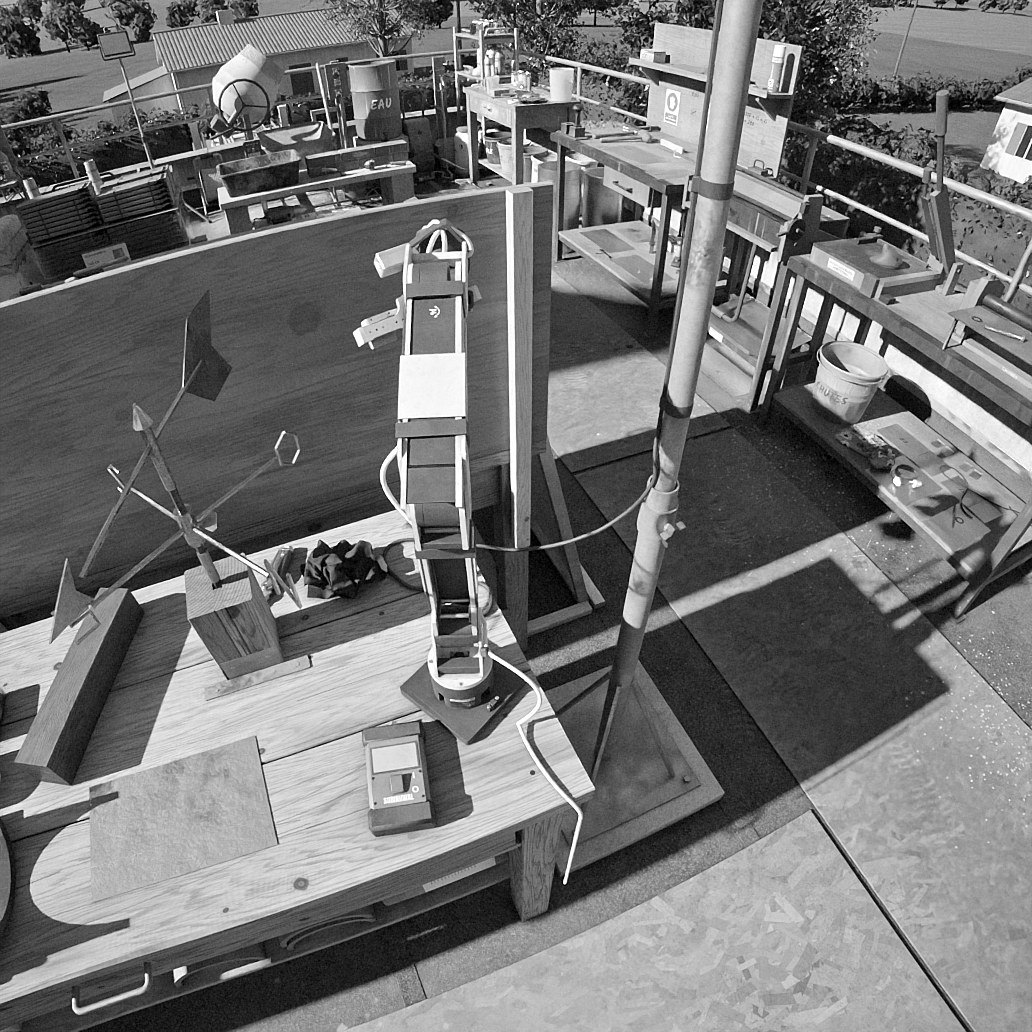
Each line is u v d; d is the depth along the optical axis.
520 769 0.879
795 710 1.826
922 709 1.797
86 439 0.977
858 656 1.949
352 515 1.391
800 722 1.796
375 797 0.818
